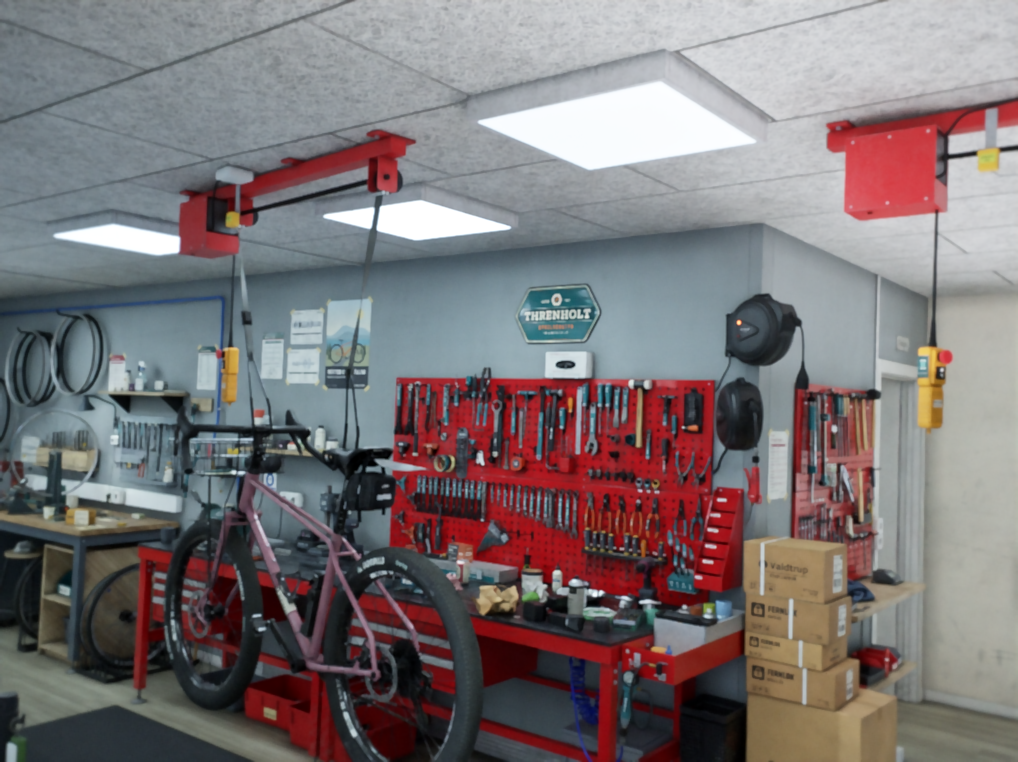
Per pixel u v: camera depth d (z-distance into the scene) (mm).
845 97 2405
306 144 3007
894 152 2467
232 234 3609
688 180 3287
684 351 4144
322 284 5681
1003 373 5794
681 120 2422
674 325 4181
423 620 4002
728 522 3896
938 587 5963
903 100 2416
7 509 6563
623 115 2397
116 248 5261
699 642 3546
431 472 5026
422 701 4321
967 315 5934
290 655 3010
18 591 6332
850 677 3704
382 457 2877
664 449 4127
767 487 4002
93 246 5223
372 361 5377
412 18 2009
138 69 2390
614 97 2264
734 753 3818
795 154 2927
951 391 5969
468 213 3650
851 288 4864
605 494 4323
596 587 4346
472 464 4850
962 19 1933
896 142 2465
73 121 2865
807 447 4328
